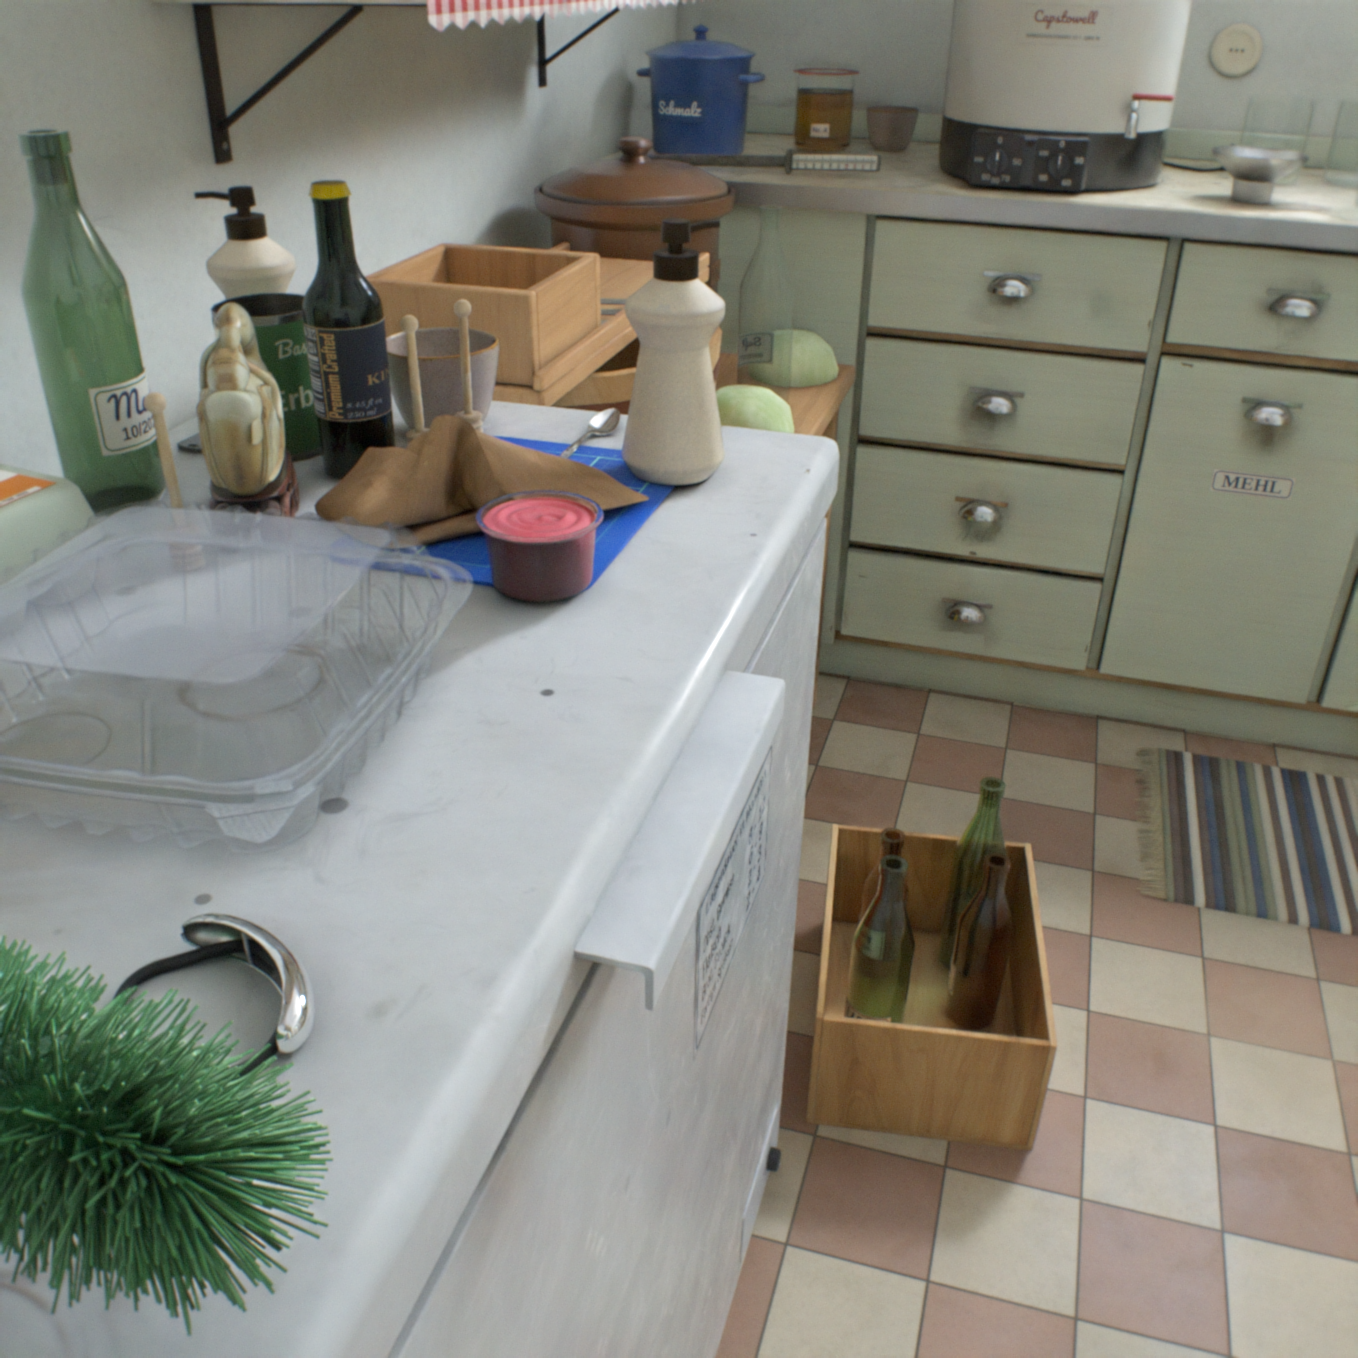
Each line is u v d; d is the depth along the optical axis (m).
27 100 0.932
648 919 0.527
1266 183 1.791
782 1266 1.301
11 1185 0.306
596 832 0.549
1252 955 1.713
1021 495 2.047
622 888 0.544
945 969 1.676
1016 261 1.876
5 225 0.934
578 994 0.553
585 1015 0.557
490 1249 0.480
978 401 1.980
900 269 1.931
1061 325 1.901
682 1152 0.836
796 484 0.903
